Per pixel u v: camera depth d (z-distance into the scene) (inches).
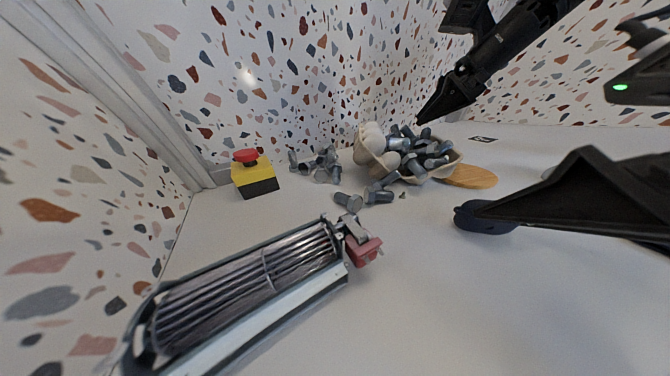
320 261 5.61
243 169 10.39
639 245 7.71
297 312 5.48
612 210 4.76
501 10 20.68
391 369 4.51
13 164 5.02
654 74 5.25
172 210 9.02
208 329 4.23
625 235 6.17
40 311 4.38
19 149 5.26
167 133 9.63
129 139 8.59
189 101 10.41
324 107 14.97
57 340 4.44
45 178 5.32
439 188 11.36
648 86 5.49
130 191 7.24
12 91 5.89
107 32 8.46
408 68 17.75
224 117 11.58
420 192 11.04
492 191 10.86
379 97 17.70
